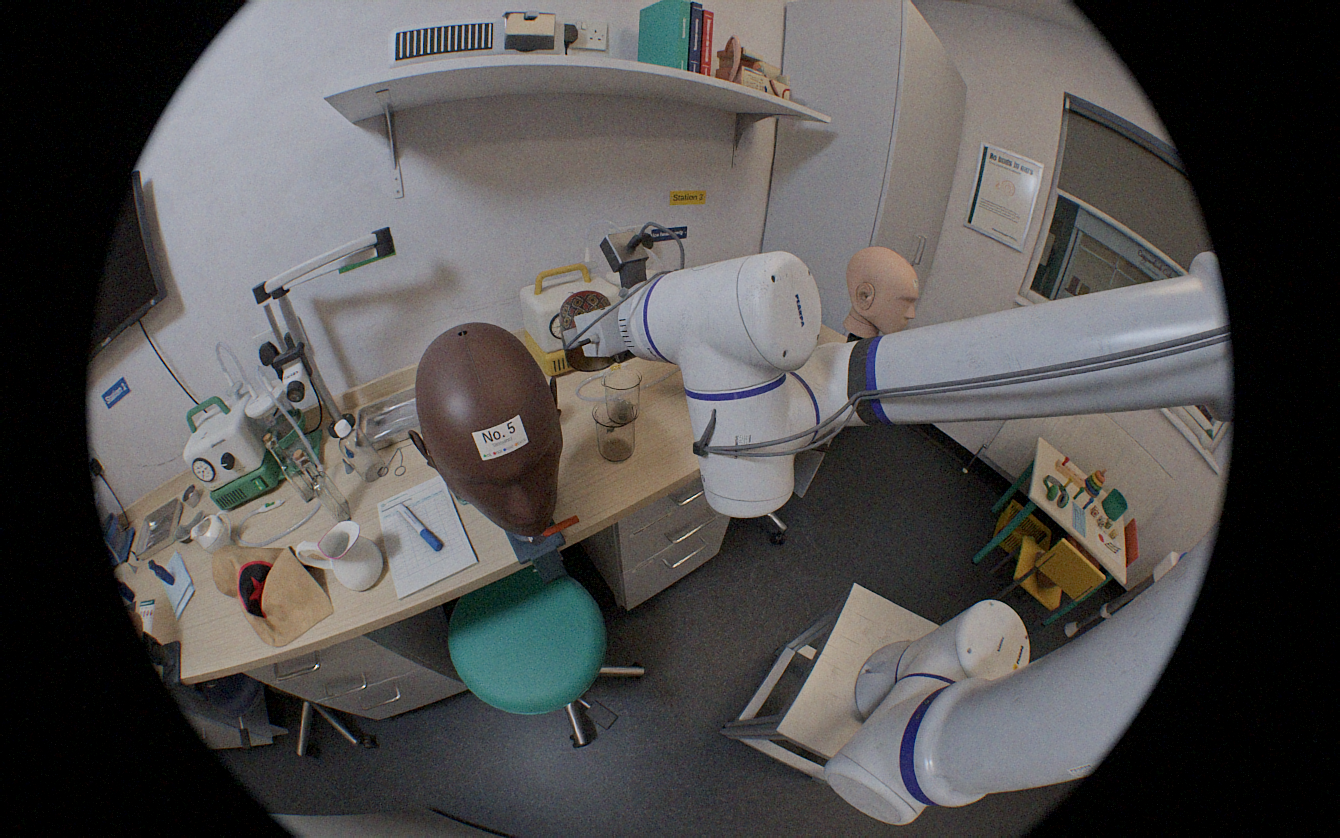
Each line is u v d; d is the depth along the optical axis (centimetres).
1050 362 16.4
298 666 33.0
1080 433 93.9
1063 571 61.7
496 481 28.7
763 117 88.5
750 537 135.7
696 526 92.3
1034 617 85.4
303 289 53.7
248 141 27.2
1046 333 16.7
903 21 49.4
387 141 49.6
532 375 31.6
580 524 55.2
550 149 73.5
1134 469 66.0
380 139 48.6
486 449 27.3
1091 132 48.7
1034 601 91.5
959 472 160.1
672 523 82.2
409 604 40.1
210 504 40.0
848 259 106.9
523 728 74.3
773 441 29.9
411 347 79.5
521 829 46.3
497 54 37.2
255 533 40.1
